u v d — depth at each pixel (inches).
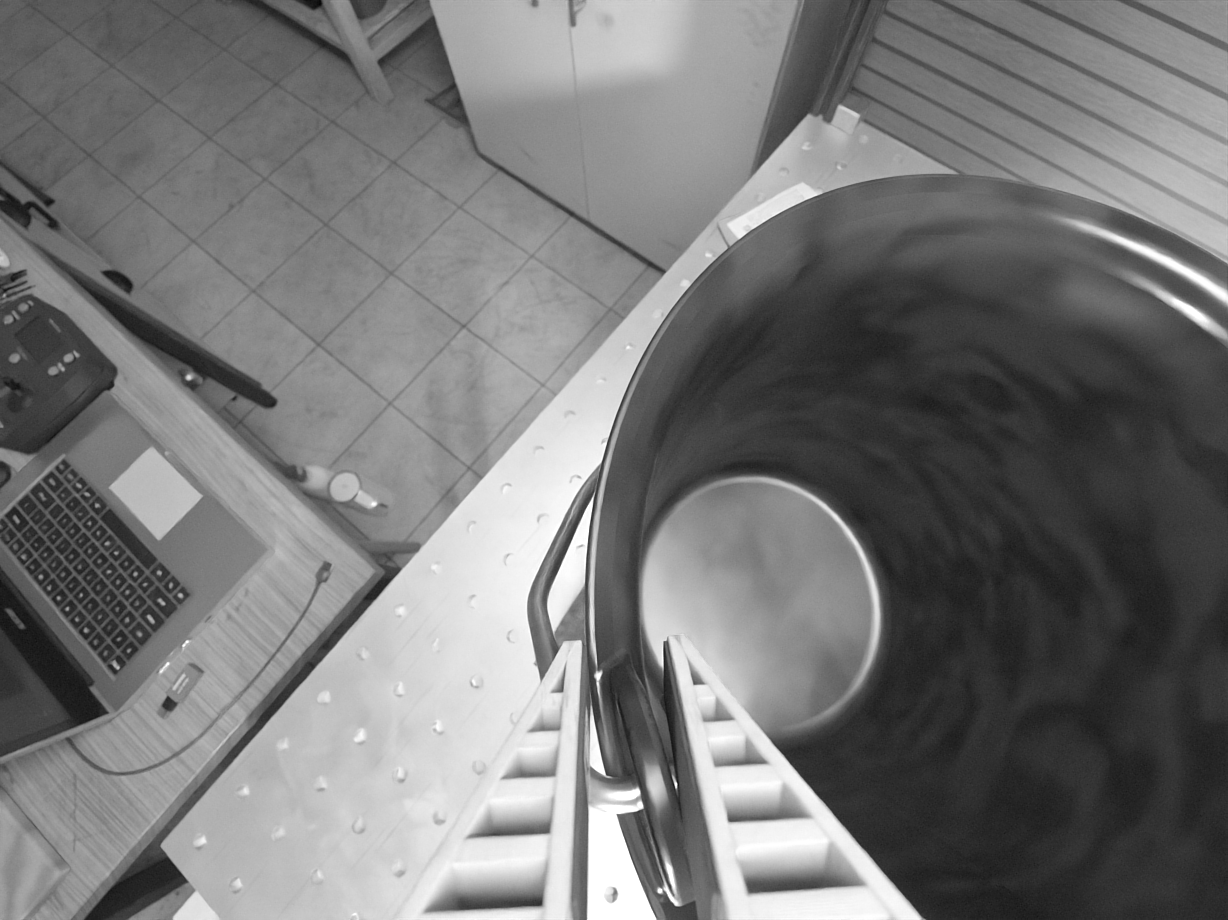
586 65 41.44
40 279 28.80
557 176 56.67
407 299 61.43
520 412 56.92
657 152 44.09
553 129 50.64
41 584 23.30
